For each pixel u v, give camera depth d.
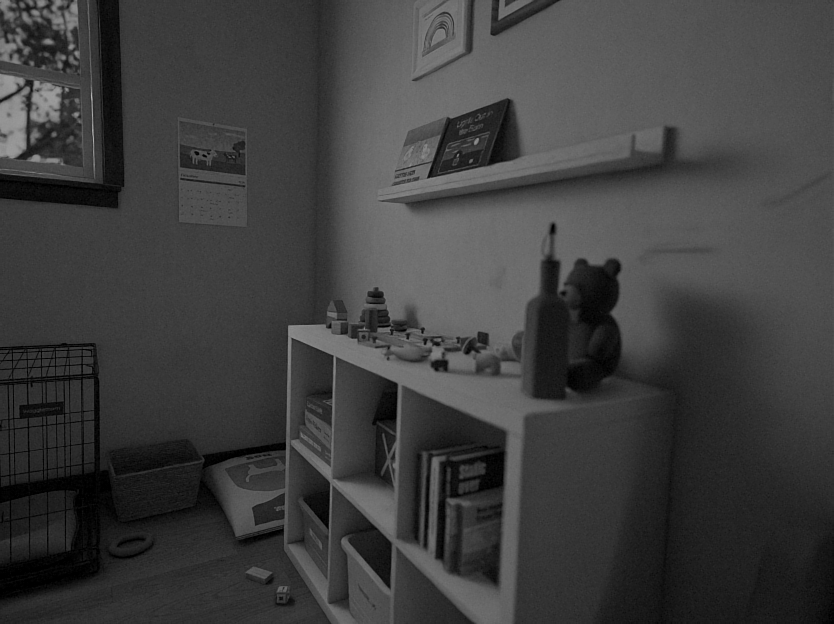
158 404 2.301
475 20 1.510
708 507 0.965
